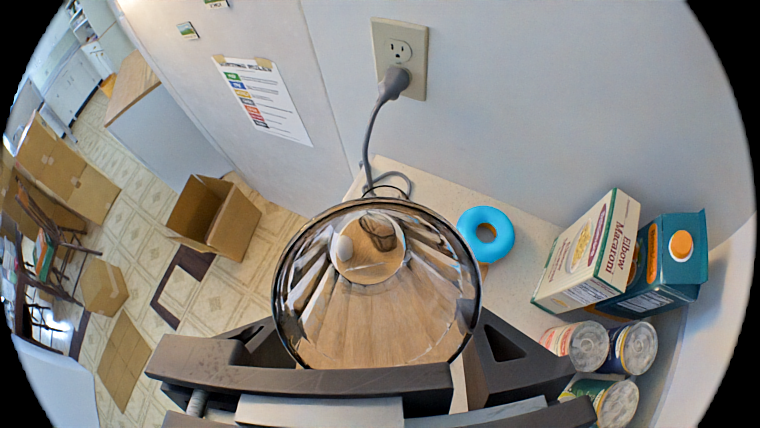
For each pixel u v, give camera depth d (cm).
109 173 191.2
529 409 5.6
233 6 39.5
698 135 16.4
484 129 36.5
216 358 6.9
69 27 158.5
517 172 40.4
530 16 20.2
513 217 47.5
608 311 35.6
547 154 34.2
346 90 42.4
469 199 49.5
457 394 37.7
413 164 52.4
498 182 44.8
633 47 15.9
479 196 49.6
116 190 176.0
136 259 154.6
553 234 45.5
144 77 105.1
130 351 129.7
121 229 165.6
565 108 26.9
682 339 25.6
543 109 28.8
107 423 108.1
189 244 120.9
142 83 102.9
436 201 49.9
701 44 8.1
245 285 142.1
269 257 147.0
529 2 19.0
